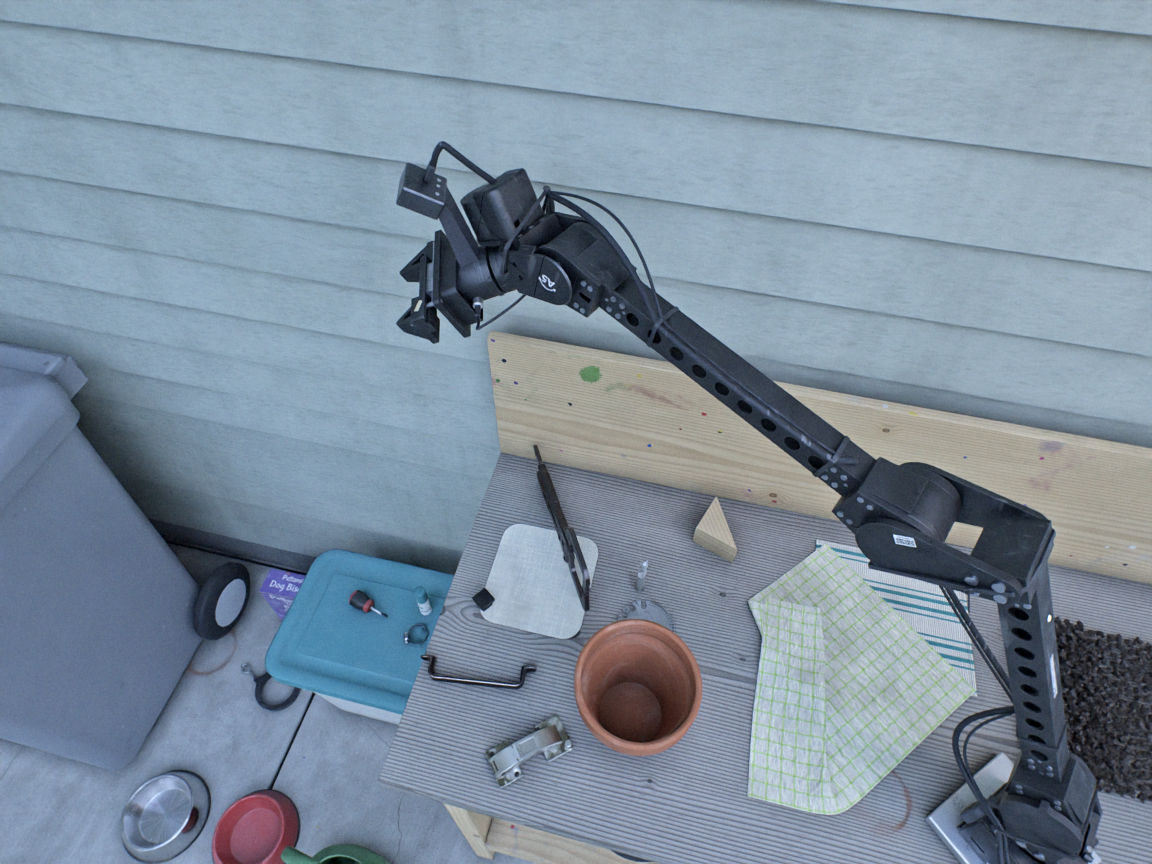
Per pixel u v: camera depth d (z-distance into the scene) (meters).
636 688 0.987
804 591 1.086
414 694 0.987
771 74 0.709
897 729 0.963
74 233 1.139
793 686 0.990
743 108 0.737
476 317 0.771
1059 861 0.769
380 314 1.124
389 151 0.880
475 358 1.141
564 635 1.039
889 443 0.997
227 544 2.019
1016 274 0.817
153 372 1.406
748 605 1.073
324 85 0.840
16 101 0.958
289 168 0.946
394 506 1.604
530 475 1.216
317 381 1.310
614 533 1.147
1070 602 1.081
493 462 1.373
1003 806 0.765
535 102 0.796
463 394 1.224
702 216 0.857
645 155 0.808
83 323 1.331
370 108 0.847
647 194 0.840
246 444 1.548
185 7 0.801
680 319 0.684
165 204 1.055
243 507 1.813
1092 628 1.056
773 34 0.684
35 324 1.388
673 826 0.890
